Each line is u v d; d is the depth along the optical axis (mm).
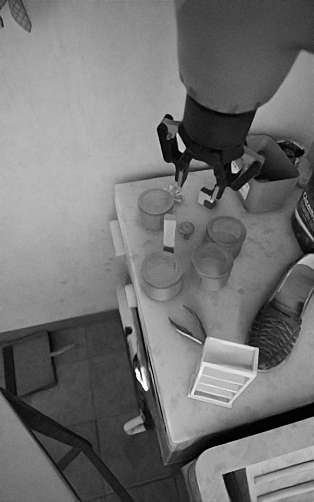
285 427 460
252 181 691
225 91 260
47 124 703
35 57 592
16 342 1423
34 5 534
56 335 1460
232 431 559
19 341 1425
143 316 601
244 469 473
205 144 338
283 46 214
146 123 759
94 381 1340
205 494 412
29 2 530
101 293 1324
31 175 797
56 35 572
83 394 1309
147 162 849
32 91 639
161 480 1130
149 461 1166
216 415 498
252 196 715
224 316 599
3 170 766
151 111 738
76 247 1055
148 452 1184
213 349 395
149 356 591
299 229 689
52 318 1392
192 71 261
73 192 870
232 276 652
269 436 453
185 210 765
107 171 842
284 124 856
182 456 873
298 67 732
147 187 813
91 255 1107
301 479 484
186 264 670
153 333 578
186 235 707
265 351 526
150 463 1162
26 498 407
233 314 602
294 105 814
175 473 1144
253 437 452
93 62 624
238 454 439
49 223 941
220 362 385
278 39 206
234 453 440
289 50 220
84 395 1307
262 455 438
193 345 565
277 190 704
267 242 706
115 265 1189
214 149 371
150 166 862
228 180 415
